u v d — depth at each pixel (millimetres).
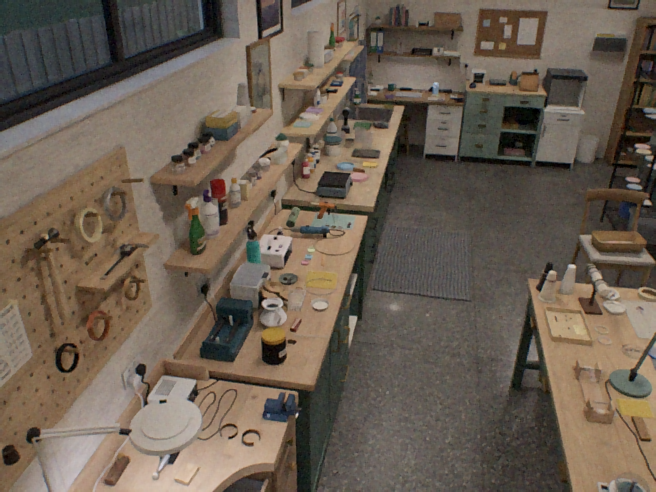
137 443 1439
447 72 7156
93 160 1653
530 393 3476
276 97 3451
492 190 6293
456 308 4273
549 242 5221
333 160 4449
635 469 2048
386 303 4324
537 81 6657
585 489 1972
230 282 2910
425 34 6992
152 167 2008
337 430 3202
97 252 1663
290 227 3468
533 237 5306
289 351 2438
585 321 2807
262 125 3230
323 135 5017
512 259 4936
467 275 4675
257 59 2976
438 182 6484
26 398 1414
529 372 3645
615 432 2204
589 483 1995
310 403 2326
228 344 2330
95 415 1799
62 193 1476
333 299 2792
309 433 2409
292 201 3787
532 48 6823
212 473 1829
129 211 1820
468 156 7029
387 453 3061
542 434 3186
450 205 5927
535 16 6652
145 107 1917
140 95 1877
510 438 3159
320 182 3800
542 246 5151
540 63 6896
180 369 2206
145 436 1454
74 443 1698
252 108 2738
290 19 3582
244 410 2076
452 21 6673
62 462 1647
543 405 3386
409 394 3461
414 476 2930
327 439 2964
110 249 1731
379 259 4895
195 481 1801
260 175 2903
